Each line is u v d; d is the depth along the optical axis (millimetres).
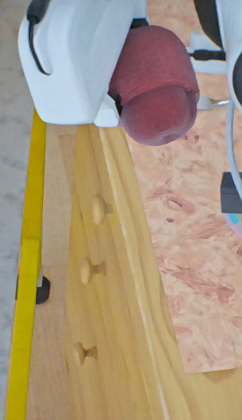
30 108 1256
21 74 1286
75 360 1627
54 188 2382
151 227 1203
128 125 851
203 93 1325
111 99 825
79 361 1624
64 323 1970
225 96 1325
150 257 1180
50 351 2148
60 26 736
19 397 1848
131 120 846
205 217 1216
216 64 1074
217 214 1220
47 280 2175
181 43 861
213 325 1135
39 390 2097
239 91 876
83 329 1746
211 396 1088
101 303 1550
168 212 1216
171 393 1087
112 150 1263
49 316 2194
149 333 1125
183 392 1089
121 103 846
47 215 2339
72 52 740
